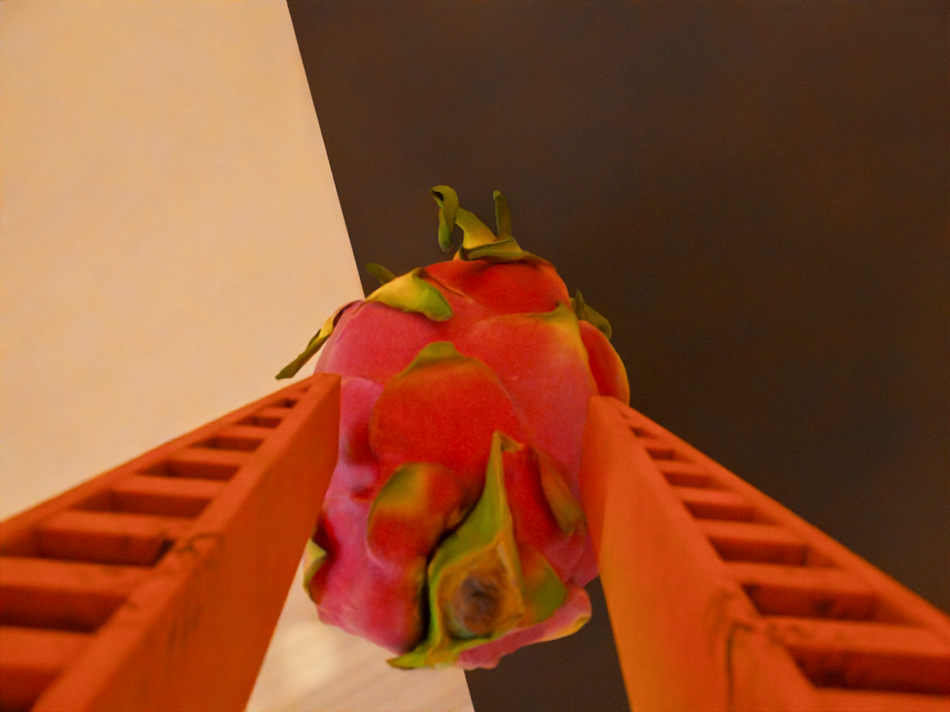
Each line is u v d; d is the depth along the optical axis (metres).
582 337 0.160
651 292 0.225
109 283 0.240
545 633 0.139
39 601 0.056
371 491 0.122
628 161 0.240
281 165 0.250
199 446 0.088
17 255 0.246
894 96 0.241
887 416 0.210
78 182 0.253
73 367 0.232
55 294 0.240
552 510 0.122
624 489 0.096
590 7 0.259
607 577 0.102
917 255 0.224
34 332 0.237
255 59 0.264
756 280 0.224
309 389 0.115
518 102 0.249
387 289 0.154
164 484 0.075
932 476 0.204
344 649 0.202
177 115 0.259
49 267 0.243
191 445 0.087
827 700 0.050
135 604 0.054
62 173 0.254
